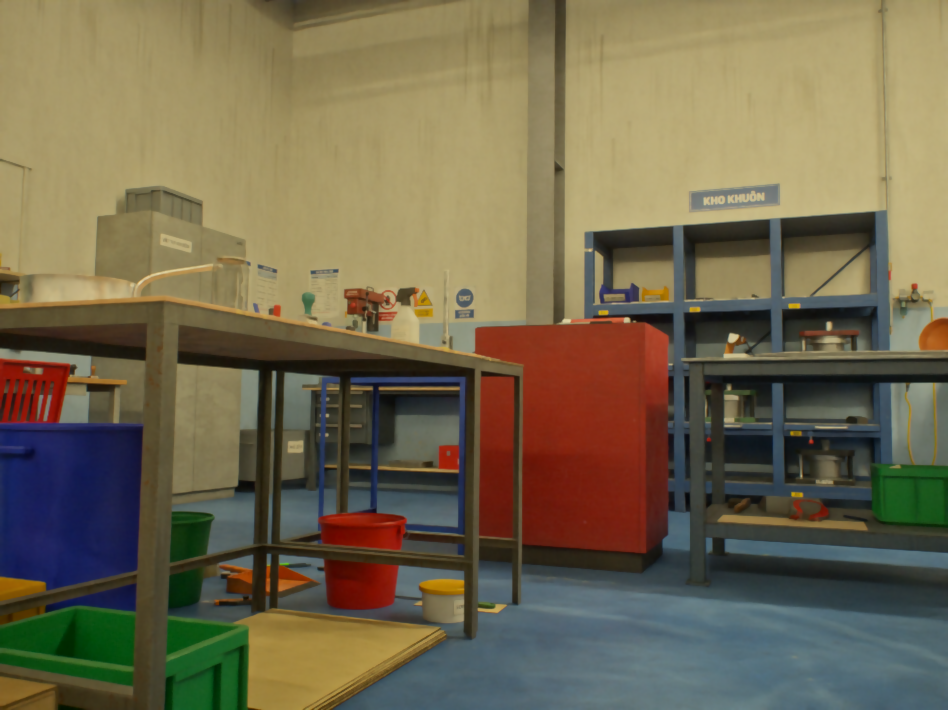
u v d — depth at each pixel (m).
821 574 3.188
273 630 2.159
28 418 4.710
